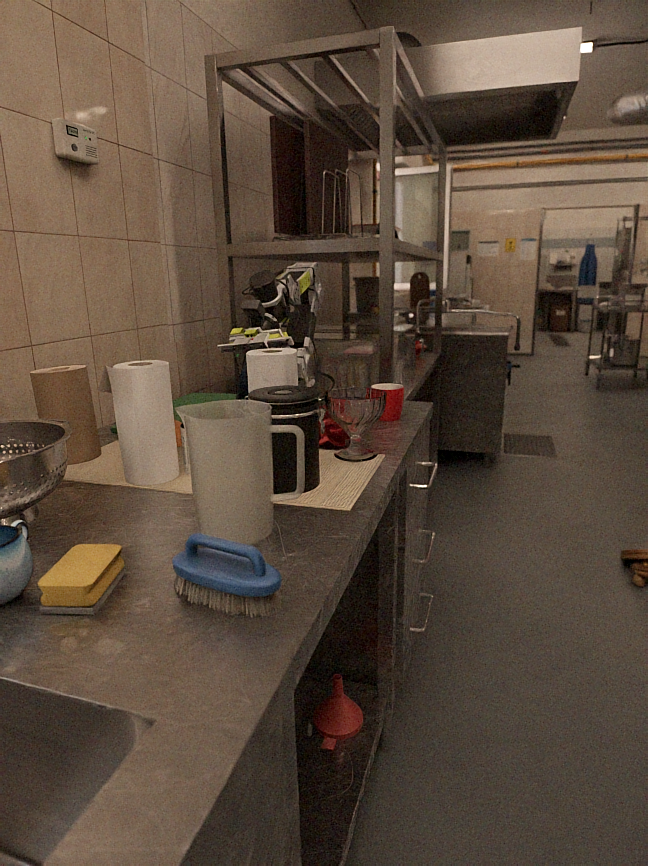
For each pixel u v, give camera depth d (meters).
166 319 1.874
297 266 1.599
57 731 0.541
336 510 0.930
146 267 1.749
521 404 5.318
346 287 3.274
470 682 1.716
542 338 10.549
